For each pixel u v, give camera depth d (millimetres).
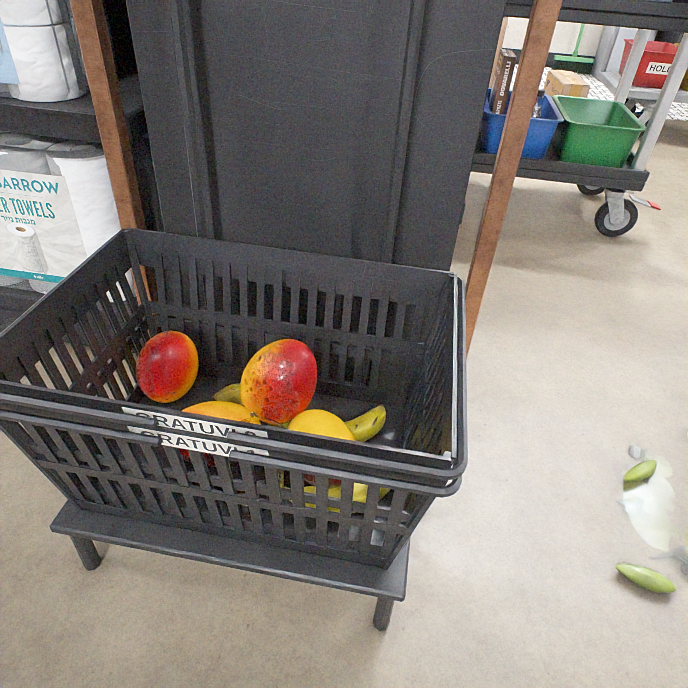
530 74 635
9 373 563
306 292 890
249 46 673
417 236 793
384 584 634
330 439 467
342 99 692
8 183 895
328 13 635
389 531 571
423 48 641
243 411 687
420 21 576
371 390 822
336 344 797
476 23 616
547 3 590
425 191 749
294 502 563
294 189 781
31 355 596
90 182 882
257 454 493
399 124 641
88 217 917
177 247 756
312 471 482
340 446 471
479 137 1807
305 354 665
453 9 611
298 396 663
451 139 700
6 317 1065
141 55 702
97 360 703
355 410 817
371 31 639
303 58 670
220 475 548
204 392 829
